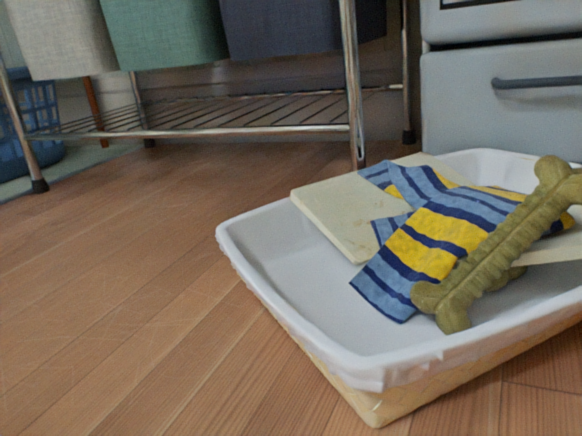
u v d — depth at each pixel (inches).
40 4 33.87
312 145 43.82
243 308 19.72
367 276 18.32
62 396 16.05
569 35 29.97
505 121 26.87
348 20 24.52
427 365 12.07
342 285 20.07
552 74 25.07
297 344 17.09
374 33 32.09
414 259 18.42
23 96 58.58
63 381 16.77
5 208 37.20
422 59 27.42
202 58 30.99
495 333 12.46
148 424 14.40
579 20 23.74
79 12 33.20
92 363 17.53
